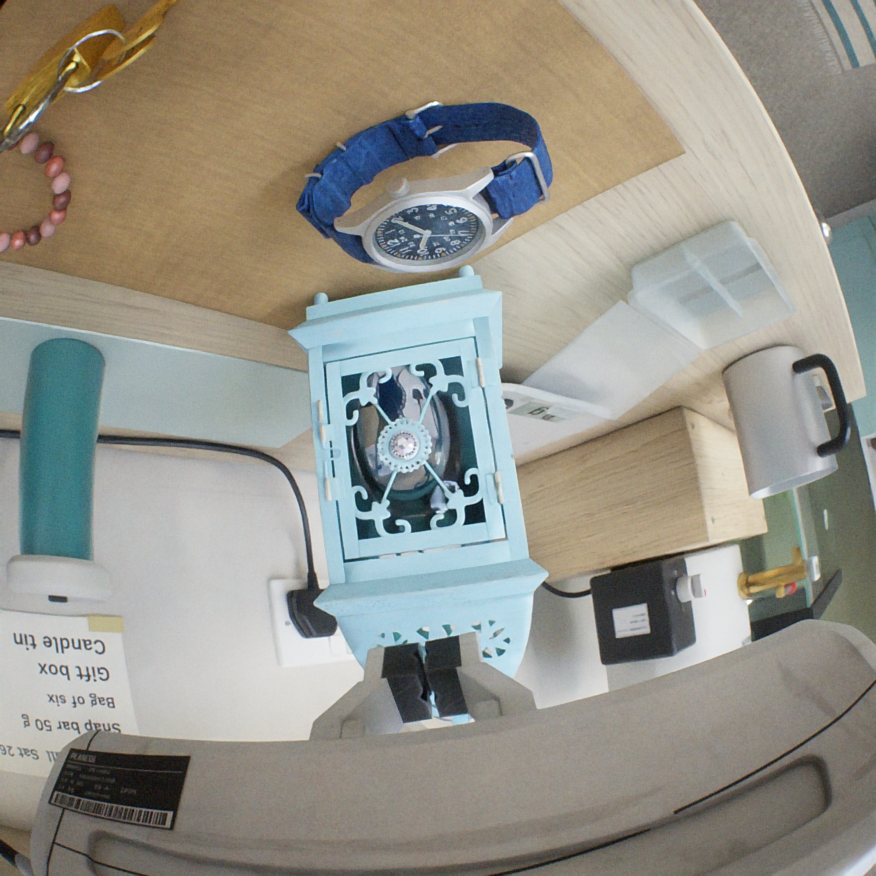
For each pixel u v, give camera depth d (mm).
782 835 54
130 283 212
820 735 69
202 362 306
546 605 793
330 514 230
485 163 189
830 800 54
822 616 1547
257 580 503
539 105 161
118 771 89
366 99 150
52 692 312
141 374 302
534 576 213
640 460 550
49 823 63
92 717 332
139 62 105
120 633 384
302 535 555
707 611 549
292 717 476
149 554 431
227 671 448
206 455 470
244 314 262
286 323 279
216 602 465
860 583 1456
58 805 71
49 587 197
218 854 69
